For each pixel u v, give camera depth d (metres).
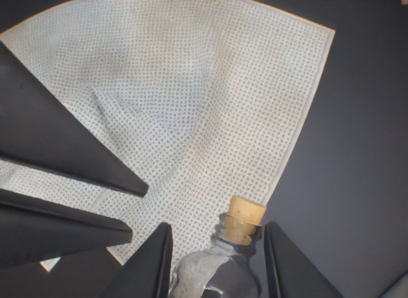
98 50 0.516
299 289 0.129
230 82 0.484
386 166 0.456
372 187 0.458
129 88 0.506
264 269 0.475
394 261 0.451
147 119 0.485
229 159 0.483
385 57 0.460
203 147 0.469
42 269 0.519
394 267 0.450
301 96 0.472
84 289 0.508
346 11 0.469
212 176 0.485
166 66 0.500
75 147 0.113
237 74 0.485
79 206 0.507
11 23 0.547
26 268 0.523
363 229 0.458
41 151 0.107
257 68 0.482
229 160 0.483
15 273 0.525
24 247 0.112
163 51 0.501
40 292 0.518
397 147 0.455
